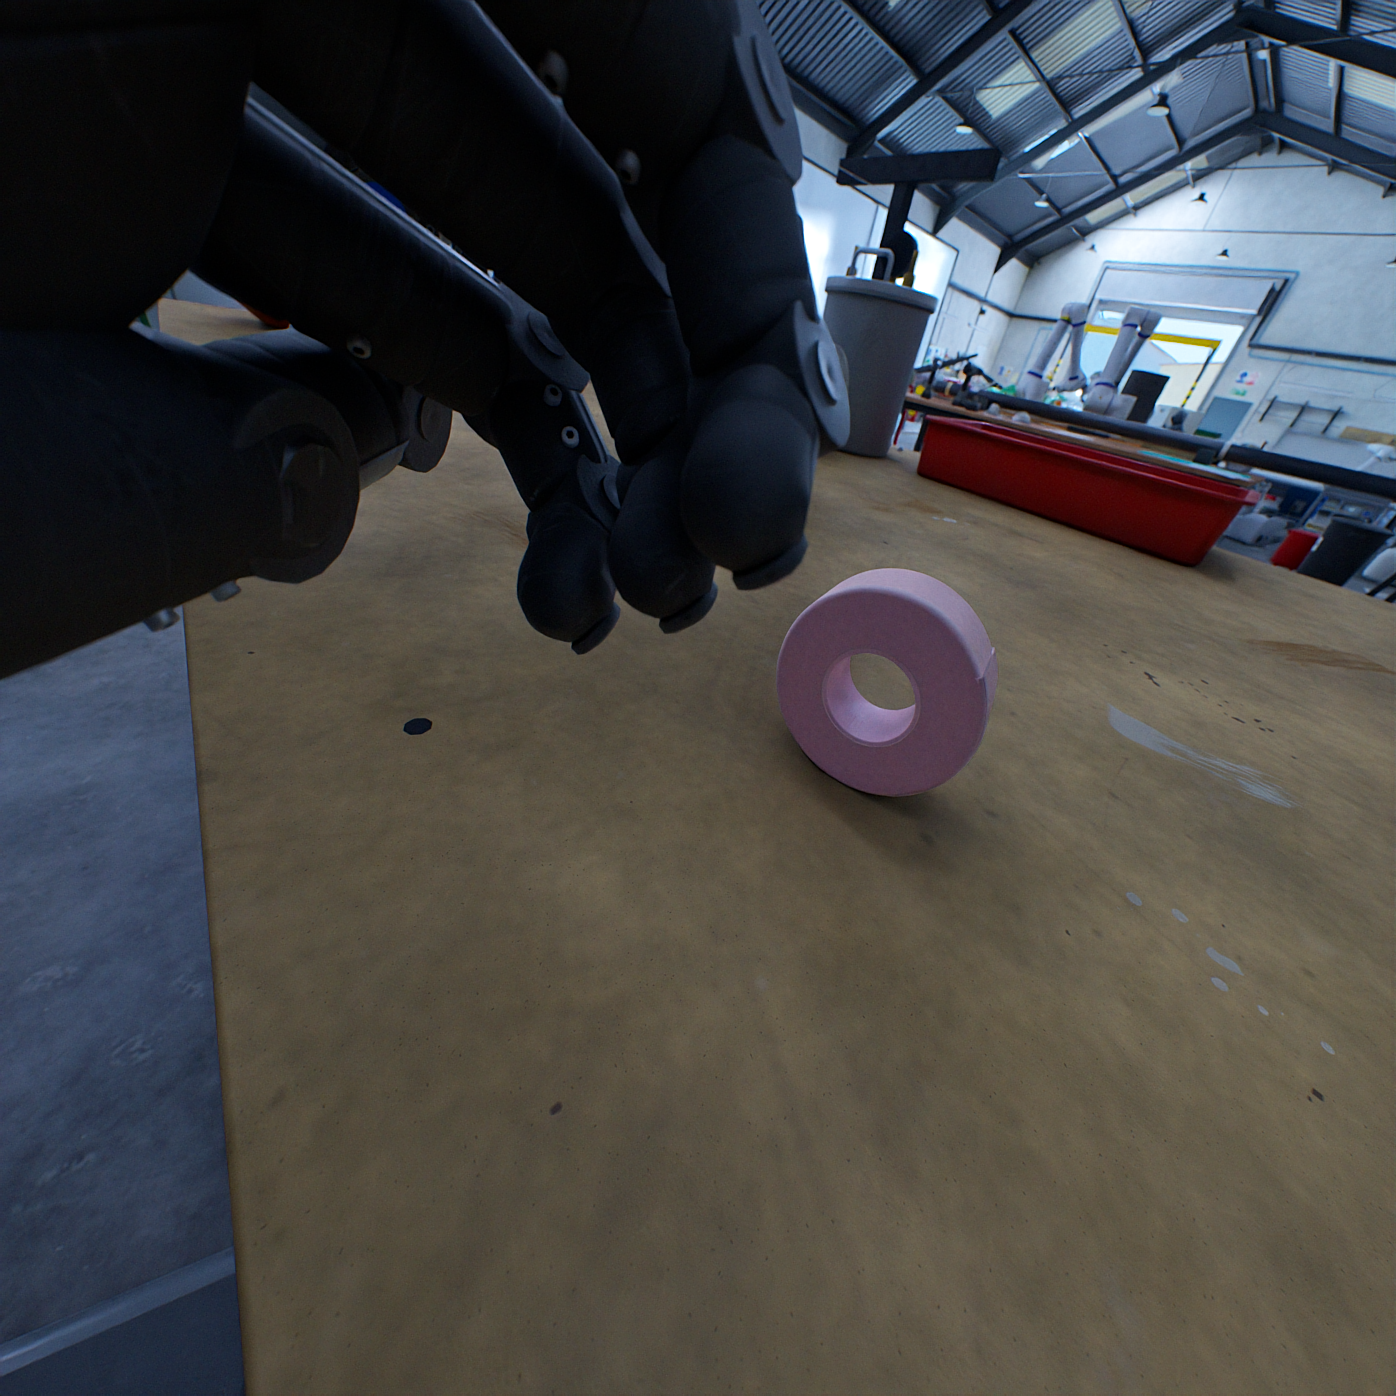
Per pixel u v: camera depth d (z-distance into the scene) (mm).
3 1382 430
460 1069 97
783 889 142
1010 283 17476
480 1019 104
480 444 469
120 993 864
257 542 57
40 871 995
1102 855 175
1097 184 13942
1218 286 14355
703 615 68
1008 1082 112
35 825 1064
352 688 176
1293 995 143
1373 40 8624
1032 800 193
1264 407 14600
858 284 729
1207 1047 127
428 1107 92
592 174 60
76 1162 705
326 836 130
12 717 1267
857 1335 79
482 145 52
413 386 77
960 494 710
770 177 53
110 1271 638
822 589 329
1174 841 188
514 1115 93
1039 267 17597
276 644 188
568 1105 95
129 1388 438
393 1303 74
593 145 53
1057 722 244
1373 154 10954
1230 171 14007
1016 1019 124
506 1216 83
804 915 136
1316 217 13155
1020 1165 100
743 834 155
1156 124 12018
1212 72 10755
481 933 118
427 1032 101
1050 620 358
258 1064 92
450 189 54
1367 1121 119
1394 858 204
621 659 221
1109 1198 99
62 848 1037
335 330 64
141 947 923
